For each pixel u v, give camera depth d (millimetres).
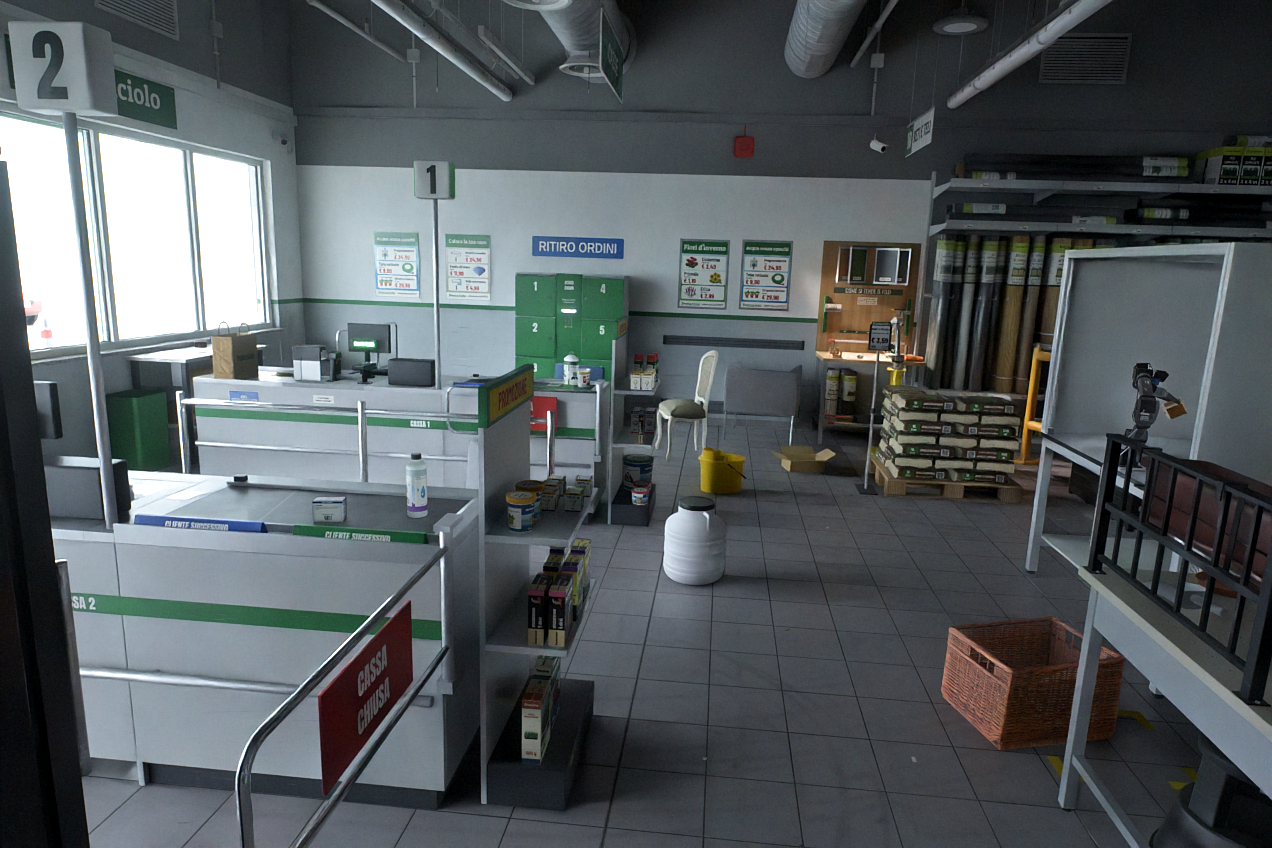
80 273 2234
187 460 4148
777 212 8153
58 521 2436
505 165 8330
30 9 5241
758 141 8036
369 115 8326
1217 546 1849
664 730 2943
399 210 8533
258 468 5318
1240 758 1745
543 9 5575
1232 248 2916
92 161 5953
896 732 2982
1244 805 2295
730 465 5975
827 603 4119
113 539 2356
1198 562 1909
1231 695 1733
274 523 2396
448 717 2413
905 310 8125
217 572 2343
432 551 2262
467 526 2501
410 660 1983
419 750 2394
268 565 2322
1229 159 7068
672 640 3651
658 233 8312
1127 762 2845
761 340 8395
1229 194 7366
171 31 6541
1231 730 1779
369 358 5469
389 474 5233
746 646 3618
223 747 2461
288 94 8332
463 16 8081
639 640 3640
